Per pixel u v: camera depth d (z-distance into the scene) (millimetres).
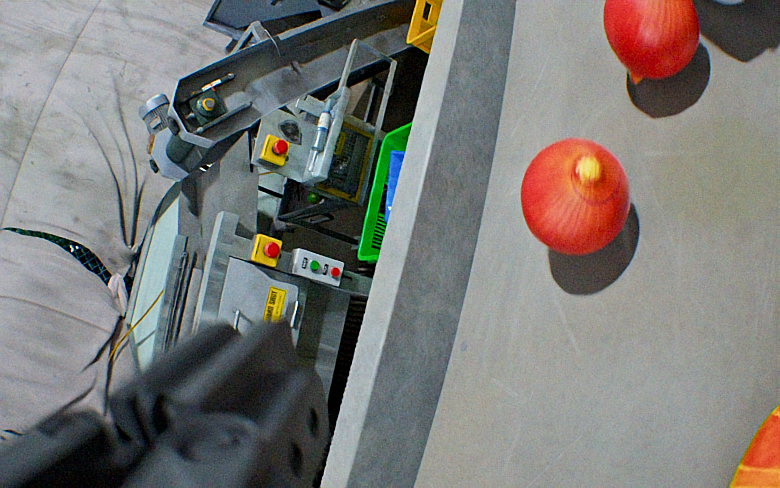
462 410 333
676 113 243
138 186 2307
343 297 1383
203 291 1113
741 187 195
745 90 197
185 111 1169
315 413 77
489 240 366
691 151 229
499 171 378
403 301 337
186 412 52
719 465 161
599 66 308
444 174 357
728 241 197
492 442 299
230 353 69
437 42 387
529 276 320
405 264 337
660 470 191
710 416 178
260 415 63
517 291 326
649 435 205
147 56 2336
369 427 322
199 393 53
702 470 169
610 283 262
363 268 1915
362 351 344
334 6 2004
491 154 387
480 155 380
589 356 259
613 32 233
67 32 2036
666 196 240
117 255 2301
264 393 71
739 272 187
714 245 205
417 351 344
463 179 369
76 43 2088
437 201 354
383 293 344
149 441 56
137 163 2309
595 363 253
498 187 374
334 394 1830
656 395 211
